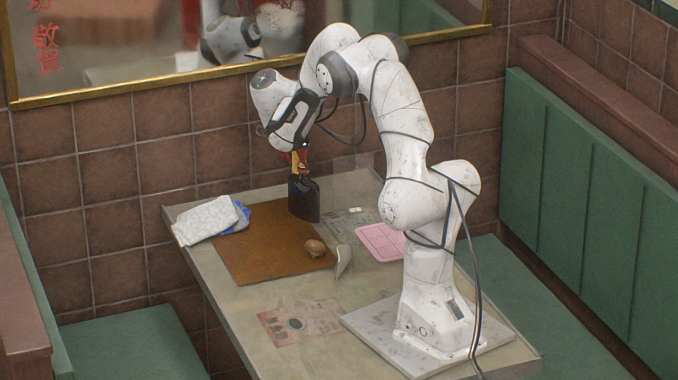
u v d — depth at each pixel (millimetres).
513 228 3985
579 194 3565
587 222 3552
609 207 3432
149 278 3734
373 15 3612
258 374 2967
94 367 3512
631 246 3365
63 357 2635
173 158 3595
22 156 3434
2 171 3433
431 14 3676
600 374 3458
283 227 3526
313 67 3108
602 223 3479
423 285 2986
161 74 3461
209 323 3873
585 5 3732
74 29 3323
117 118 3485
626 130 3372
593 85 3524
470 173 2945
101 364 3523
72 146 3473
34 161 3455
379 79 2891
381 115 2899
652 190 3232
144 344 3599
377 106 2901
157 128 3539
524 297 3776
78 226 3581
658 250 3253
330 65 2936
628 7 3529
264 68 3551
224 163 3659
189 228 3466
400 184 2863
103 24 3345
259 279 3306
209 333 3889
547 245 3797
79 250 3614
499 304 3746
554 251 3763
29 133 3414
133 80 3440
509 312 3711
